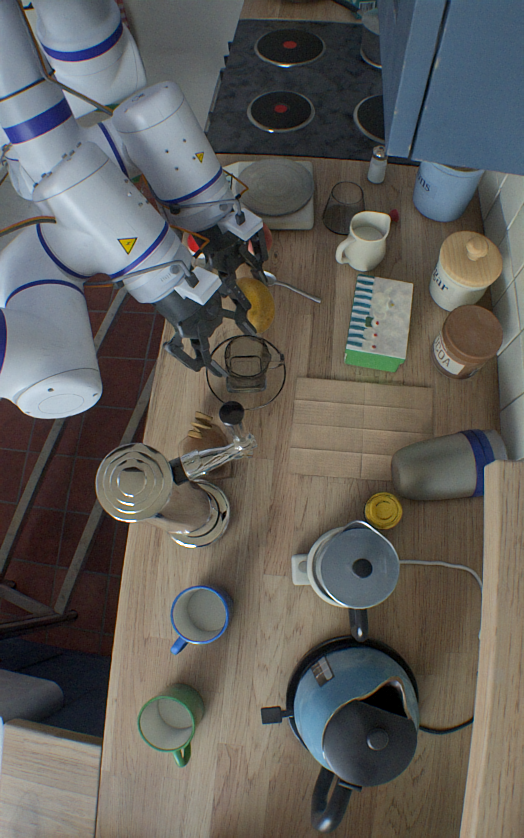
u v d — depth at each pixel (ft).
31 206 3.196
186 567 2.442
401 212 3.081
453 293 2.643
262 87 3.525
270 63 3.624
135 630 2.348
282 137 3.330
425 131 1.022
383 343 2.539
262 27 3.821
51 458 5.322
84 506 5.527
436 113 0.966
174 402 2.716
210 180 2.013
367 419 2.641
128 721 2.204
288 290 2.913
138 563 2.452
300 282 2.929
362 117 3.353
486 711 0.922
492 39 0.764
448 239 2.551
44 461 5.230
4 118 1.788
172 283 1.902
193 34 5.470
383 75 1.188
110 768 2.126
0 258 1.803
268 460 2.602
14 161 2.898
